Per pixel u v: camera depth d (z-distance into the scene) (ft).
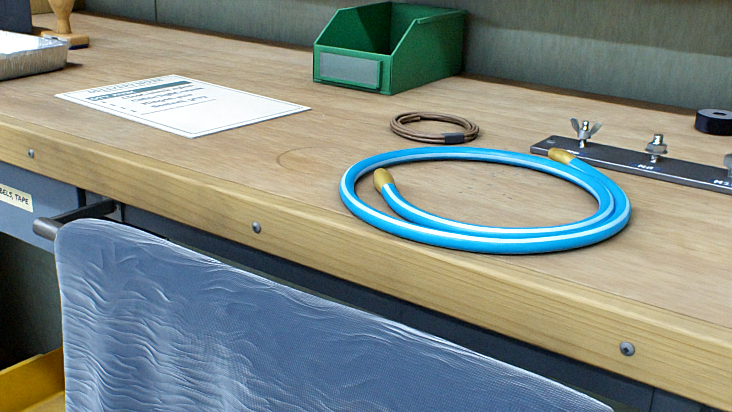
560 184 2.025
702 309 1.422
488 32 3.213
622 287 1.493
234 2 3.941
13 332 6.076
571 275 1.534
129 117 2.455
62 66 3.058
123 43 3.638
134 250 1.910
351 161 2.143
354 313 1.633
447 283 1.605
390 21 3.367
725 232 1.762
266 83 2.977
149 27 4.075
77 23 4.119
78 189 2.427
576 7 2.984
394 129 2.402
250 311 1.703
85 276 1.987
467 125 2.425
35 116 2.453
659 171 2.081
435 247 1.634
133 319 1.917
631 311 1.406
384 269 1.689
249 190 1.908
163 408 1.949
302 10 3.715
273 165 2.090
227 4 3.970
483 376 1.446
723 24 2.714
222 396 1.788
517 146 2.324
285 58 3.435
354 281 1.746
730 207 1.910
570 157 2.092
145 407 1.979
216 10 4.023
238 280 1.759
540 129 2.505
